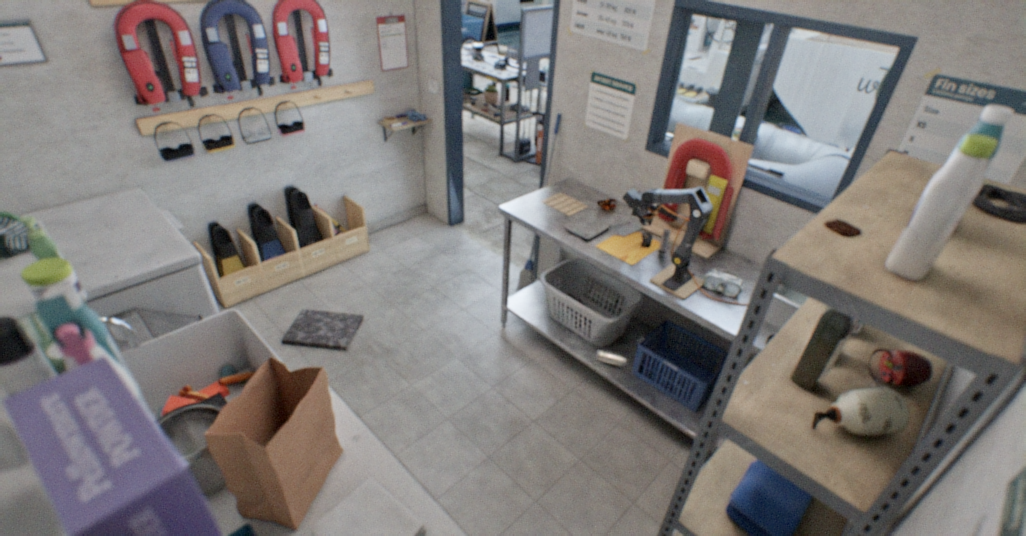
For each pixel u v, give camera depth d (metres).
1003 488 0.594
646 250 2.622
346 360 3.091
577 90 2.962
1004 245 1.031
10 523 0.629
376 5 3.470
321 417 1.379
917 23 1.823
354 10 3.380
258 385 1.348
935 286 0.891
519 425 2.788
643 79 2.647
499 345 3.284
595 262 2.543
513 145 6.039
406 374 3.032
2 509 0.642
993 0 1.671
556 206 2.941
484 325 3.430
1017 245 1.035
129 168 2.876
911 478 0.905
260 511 1.364
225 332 2.134
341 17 3.340
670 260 2.565
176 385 2.073
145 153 2.898
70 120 2.607
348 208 3.959
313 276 3.739
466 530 2.304
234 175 3.295
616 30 2.645
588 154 3.087
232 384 2.191
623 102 2.779
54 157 2.626
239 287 3.377
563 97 3.053
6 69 2.369
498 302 3.638
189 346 2.049
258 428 1.372
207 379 2.158
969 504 0.673
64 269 0.912
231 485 1.288
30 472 0.683
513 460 2.610
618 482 2.548
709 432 1.197
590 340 3.043
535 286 3.485
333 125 3.627
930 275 0.920
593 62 2.816
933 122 1.897
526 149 5.716
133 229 2.559
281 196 3.583
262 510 1.364
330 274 3.772
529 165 5.602
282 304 3.466
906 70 1.894
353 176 3.924
